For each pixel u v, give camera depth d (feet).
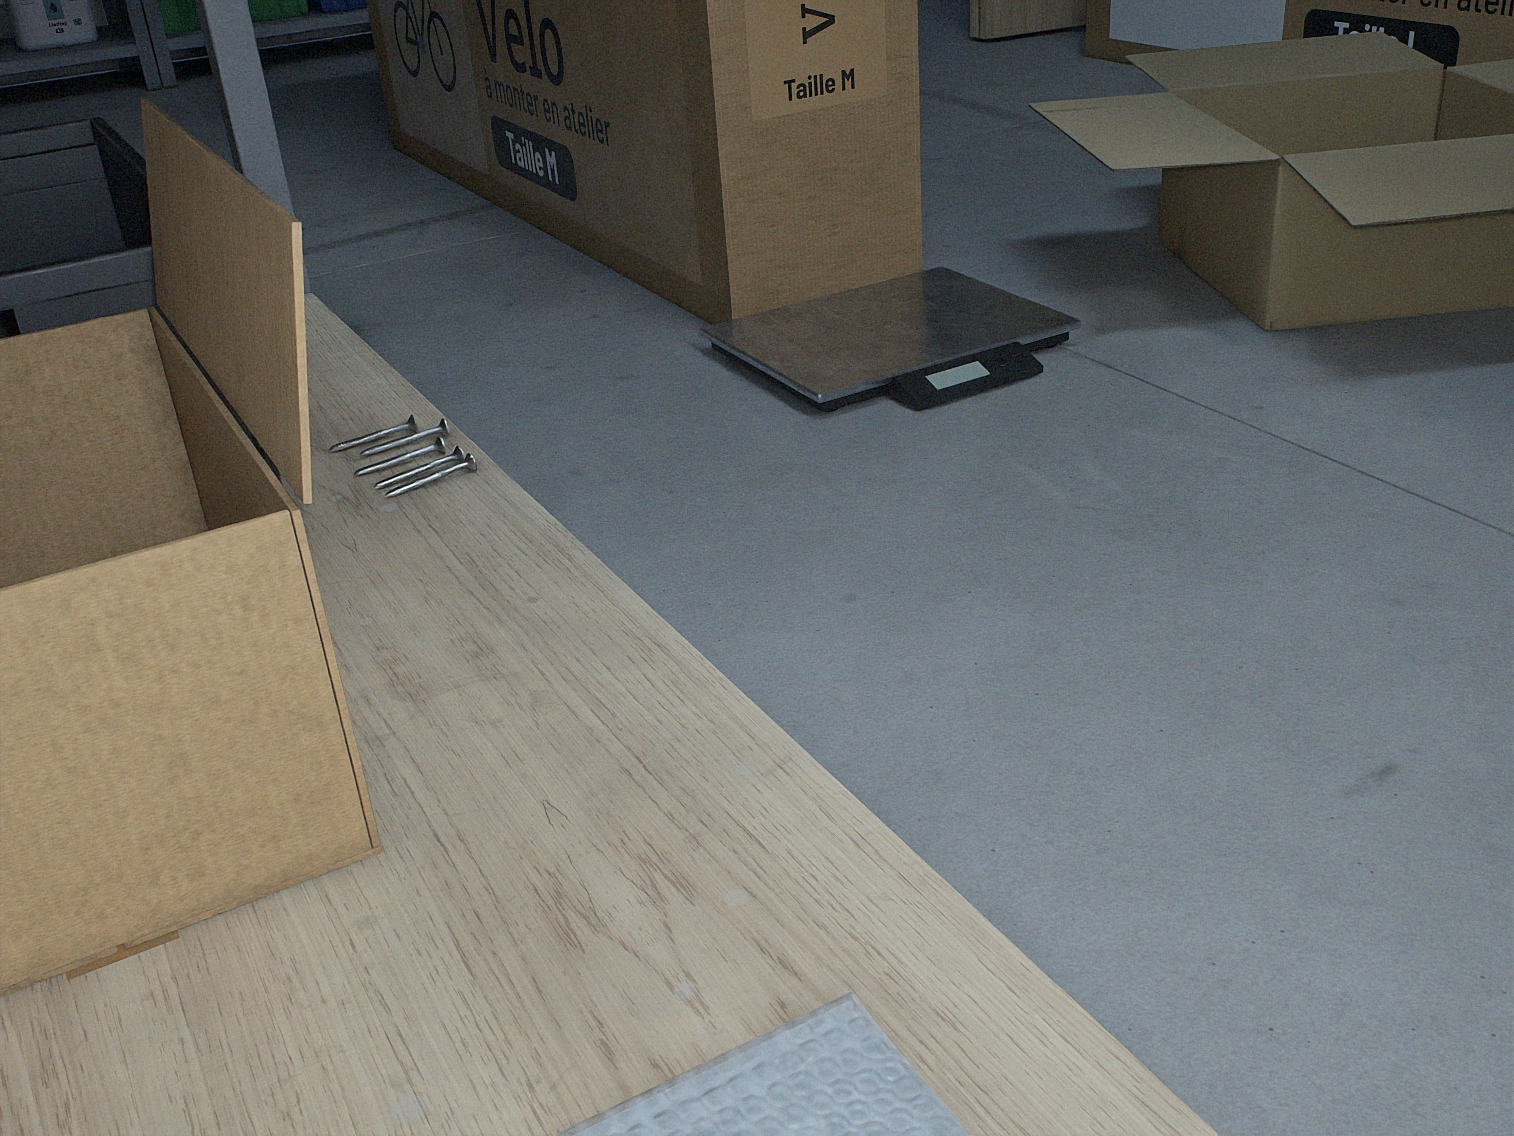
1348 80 6.931
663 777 2.479
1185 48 10.423
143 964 2.167
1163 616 4.191
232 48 4.570
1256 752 3.615
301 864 2.284
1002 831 3.419
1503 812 3.360
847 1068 1.909
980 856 3.348
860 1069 1.906
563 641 2.885
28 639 1.945
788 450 5.351
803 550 4.678
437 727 2.654
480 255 7.763
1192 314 6.290
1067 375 5.792
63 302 3.111
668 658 2.805
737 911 2.181
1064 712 3.815
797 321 6.213
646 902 2.211
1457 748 3.575
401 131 9.850
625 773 2.496
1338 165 5.609
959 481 5.035
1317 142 7.056
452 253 7.830
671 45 6.126
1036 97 10.187
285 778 2.212
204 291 2.481
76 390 2.904
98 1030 2.057
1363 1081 2.730
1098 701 3.848
